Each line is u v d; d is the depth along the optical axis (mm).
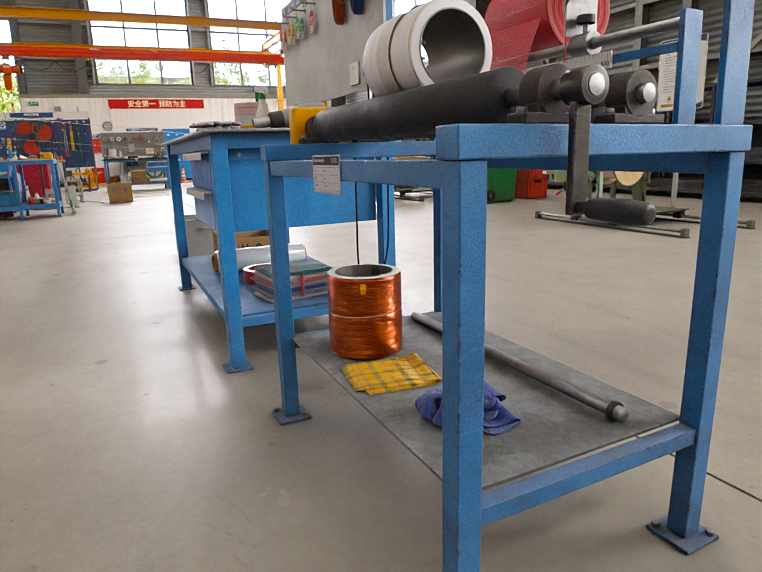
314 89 2676
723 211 856
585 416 994
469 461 721
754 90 7835
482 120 767
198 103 19848
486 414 936
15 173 7331
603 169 1064
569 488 828
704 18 8346
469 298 669
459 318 670
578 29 957
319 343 1428
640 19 9125
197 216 2187
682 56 771
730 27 802
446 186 657
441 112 837
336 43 2369
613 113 720
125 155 13955
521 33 1085
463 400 697
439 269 1653
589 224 5127
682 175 8141
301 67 2804
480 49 1014
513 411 1023
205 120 20070
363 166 873
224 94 20810
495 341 1402
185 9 19634
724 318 910
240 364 1895
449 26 1043
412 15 954
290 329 1478
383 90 1086
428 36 1118
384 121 1009
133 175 13721
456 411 701
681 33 767
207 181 1861
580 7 950
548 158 1194
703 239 892
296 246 2723
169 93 19977
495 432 944
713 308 892
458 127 612
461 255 652
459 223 643
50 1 17848
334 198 1985
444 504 761
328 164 1000
